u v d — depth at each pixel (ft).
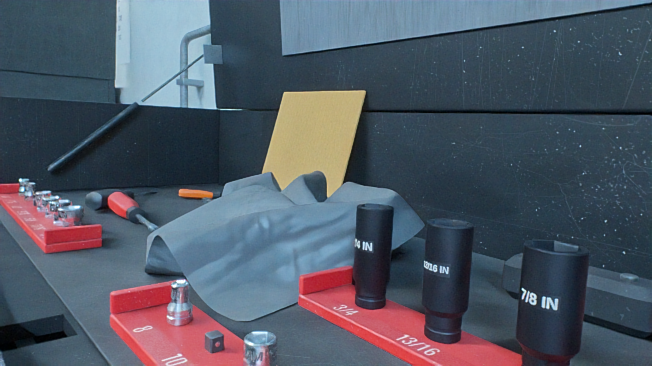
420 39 2.178
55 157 3.084
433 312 1.064
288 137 2.779
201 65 4.327
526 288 0.893
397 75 2.308
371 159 2.457
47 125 3.036
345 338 1.150
